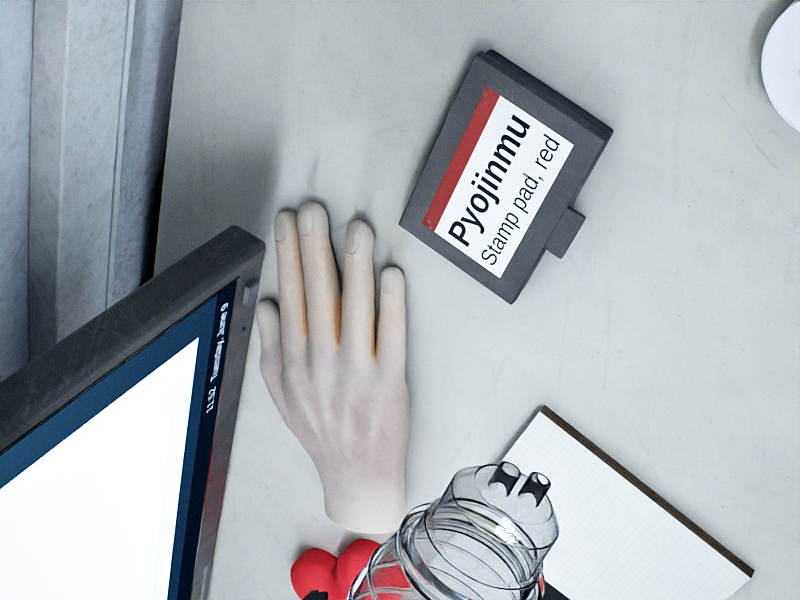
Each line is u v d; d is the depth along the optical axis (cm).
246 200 67.4
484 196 56.1
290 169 64.4
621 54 50.4
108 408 47.4
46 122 58.1
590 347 59.3
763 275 51.9
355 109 59.9
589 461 62.1
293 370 66.4
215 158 67.1
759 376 54.6
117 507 53.0
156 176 72.8
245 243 52.8
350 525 70.4
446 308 63.2
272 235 67.7
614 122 52.3
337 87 59.8
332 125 61.2
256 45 61.3
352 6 56.8
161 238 73.2
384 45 57.0
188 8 62.6
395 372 64.3
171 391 52.0
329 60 59.2
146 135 69.4
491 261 57.8
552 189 53.9
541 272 58.6
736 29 47.0
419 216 58.9
